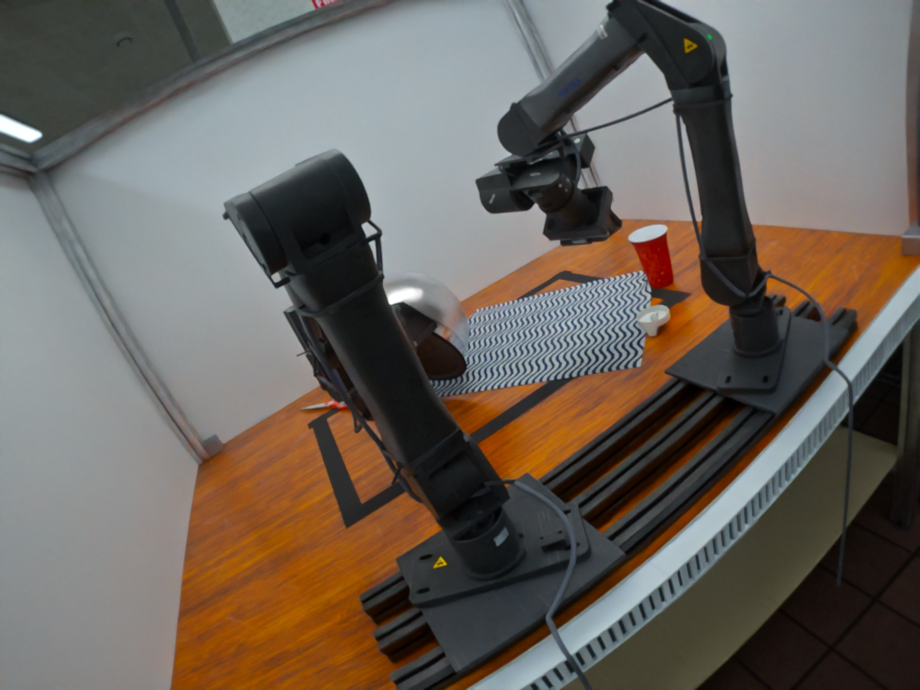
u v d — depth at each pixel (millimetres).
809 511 872
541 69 1296
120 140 969
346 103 1160
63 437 620
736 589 820
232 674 507
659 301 901
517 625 407
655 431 607
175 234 1076
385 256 1287
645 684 741
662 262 913
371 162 1219
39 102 2446
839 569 584
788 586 761
